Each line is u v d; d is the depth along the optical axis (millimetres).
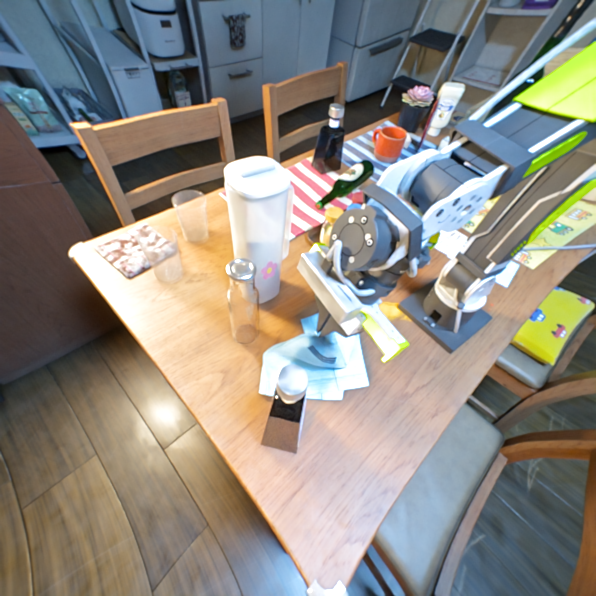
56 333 1224
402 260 359
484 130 338
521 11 2451
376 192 327
